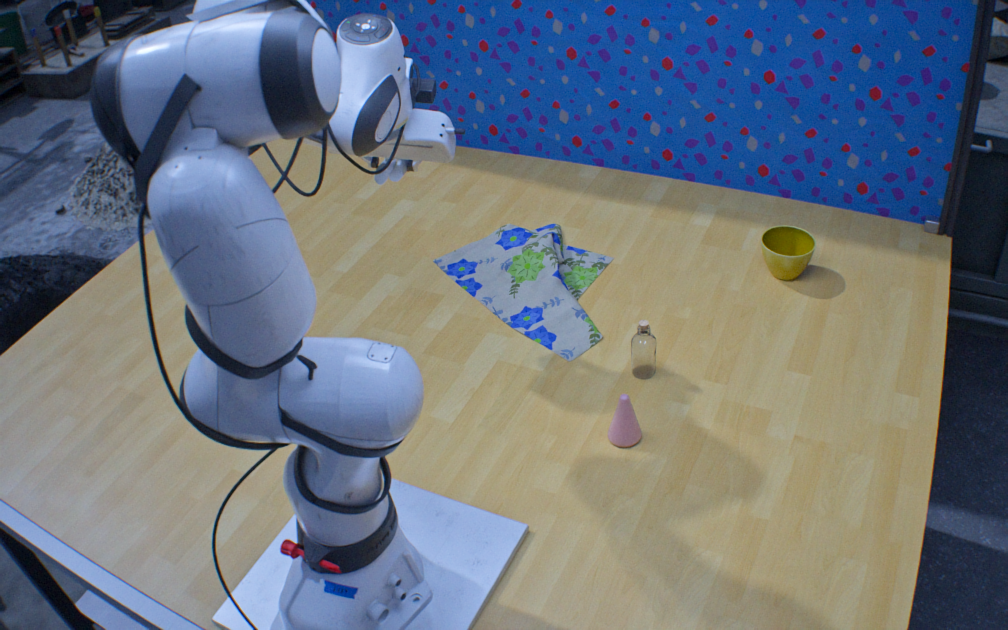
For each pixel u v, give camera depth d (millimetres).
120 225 3661
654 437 1201
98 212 3735
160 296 1606
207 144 614
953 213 1496
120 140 619
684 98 1659
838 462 1123
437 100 1941
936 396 1199
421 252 1641
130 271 1695
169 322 1533
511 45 1763
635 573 1018
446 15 1787
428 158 1236
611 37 1649
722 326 1383
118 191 3735
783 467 1129
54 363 1461
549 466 1176
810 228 1592
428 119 1191
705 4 1517
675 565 1021
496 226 1692
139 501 1173
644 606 978
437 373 1355
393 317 1483
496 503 1131
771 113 1591
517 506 1123
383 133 1043
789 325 1369
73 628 1708
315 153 2045
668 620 958
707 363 1315
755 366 1298
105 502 1174
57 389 1399
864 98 1480
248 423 789
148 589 1042
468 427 1252
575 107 1788
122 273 1692
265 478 1198
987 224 1704
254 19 618
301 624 915
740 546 1032
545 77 1775
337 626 904
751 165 1680
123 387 1389
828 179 1617
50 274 3041
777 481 1110
